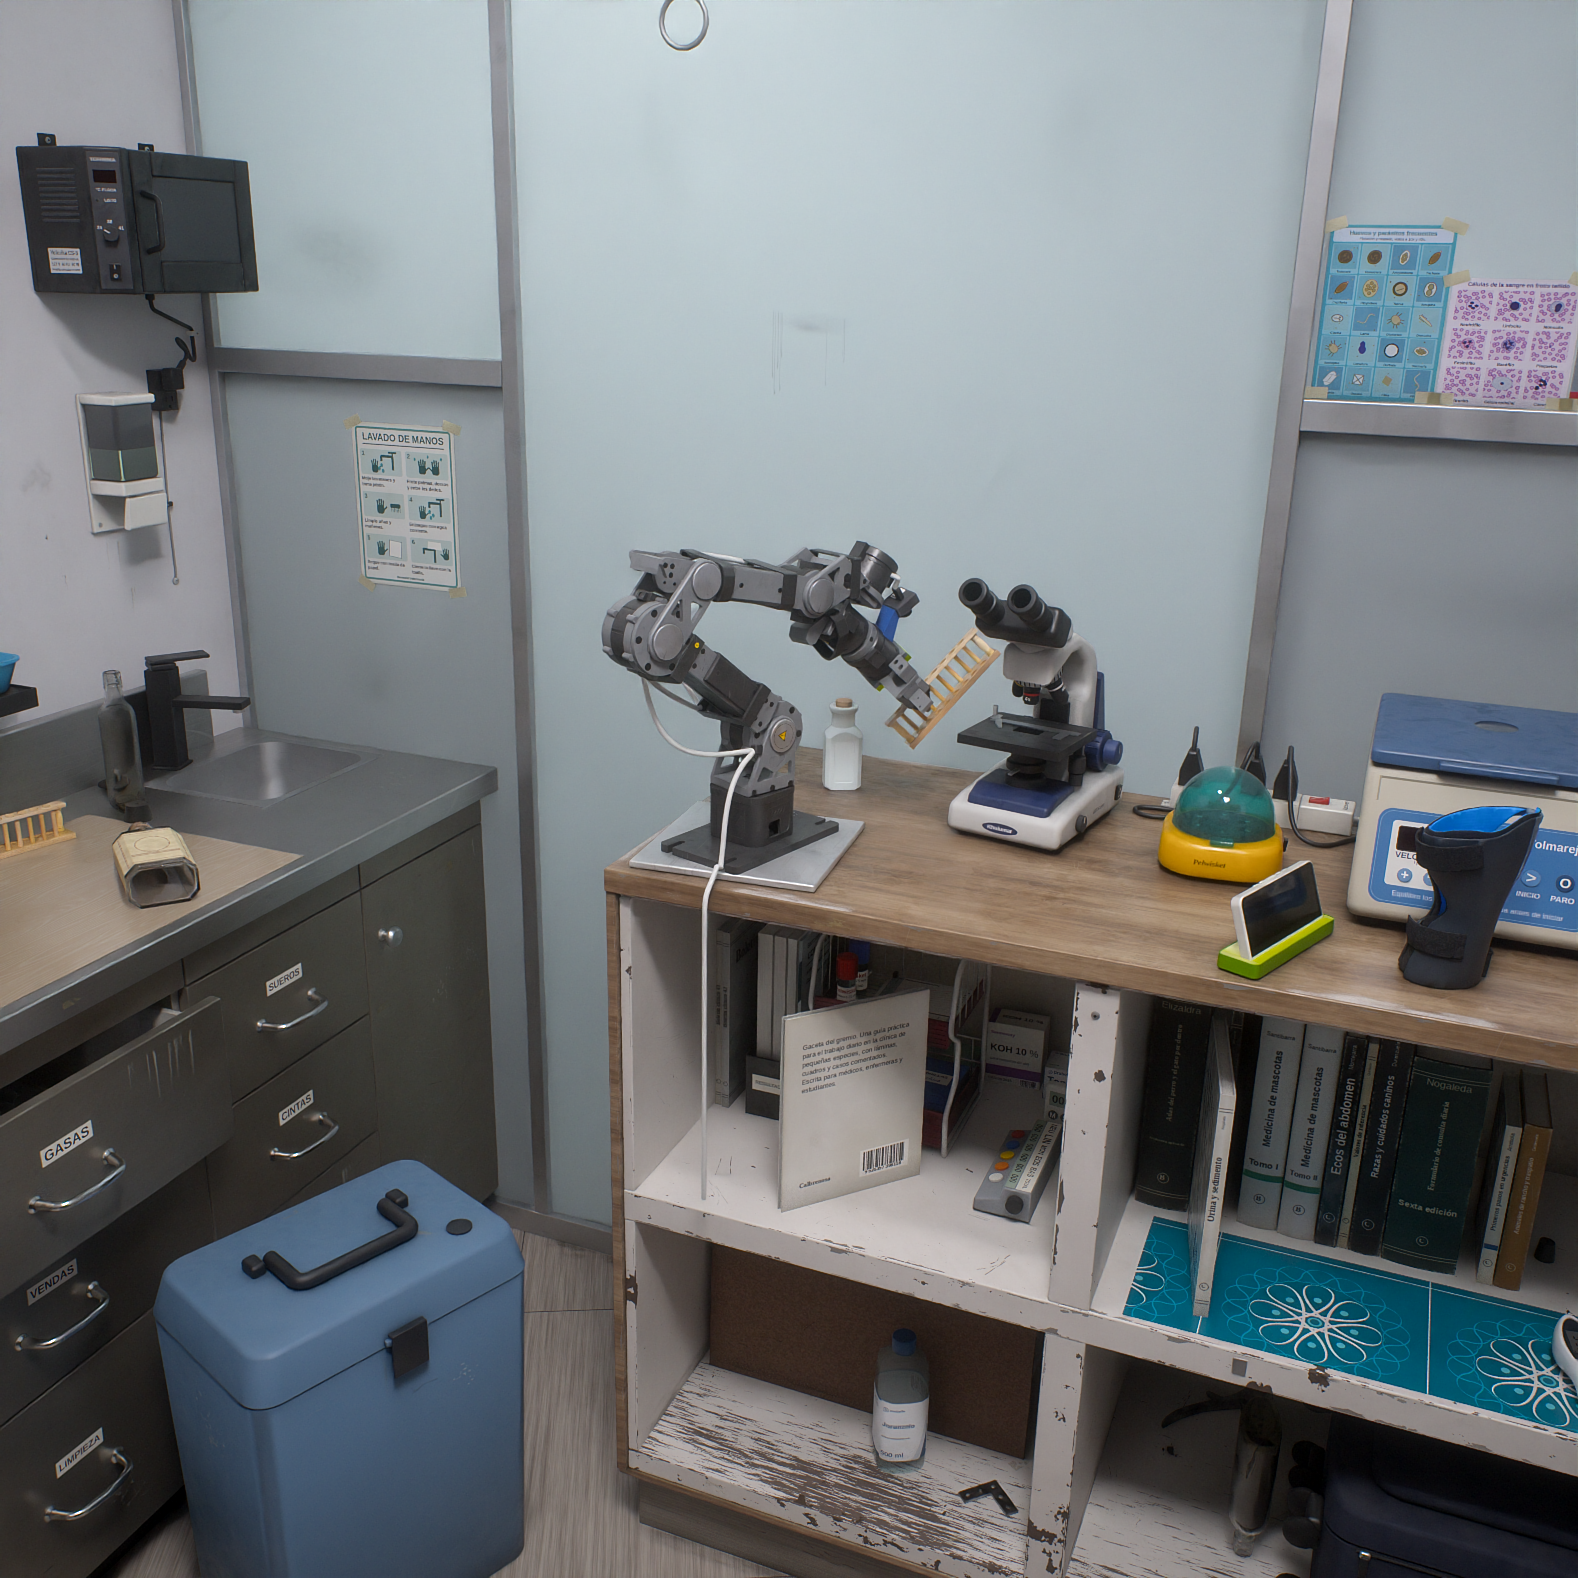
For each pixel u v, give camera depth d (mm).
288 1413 1807
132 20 2371
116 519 2470
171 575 2608
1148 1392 2304
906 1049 2007
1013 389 2123
